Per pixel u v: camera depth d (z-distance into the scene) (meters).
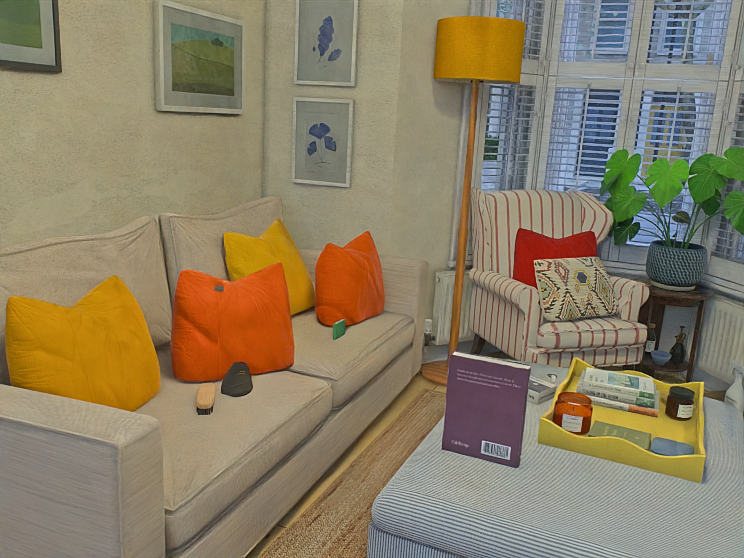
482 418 1.639
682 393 1.919
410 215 3.407
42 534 1.467
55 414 1.449
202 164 3.067
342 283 2.776
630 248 3.601
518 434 1.609
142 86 2.639
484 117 3.447
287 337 2.340
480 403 1.633
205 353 2.152
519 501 1.487
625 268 3.627
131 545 1.410
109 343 1.855
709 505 1.516
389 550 1.507
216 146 3.149
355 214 3.418
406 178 3.344
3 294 1.835
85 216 2.457
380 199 3.350
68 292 2.017
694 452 1.744
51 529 1.452
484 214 3.176
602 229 3.404
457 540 1.425
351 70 3.248
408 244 3.442
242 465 1.790
